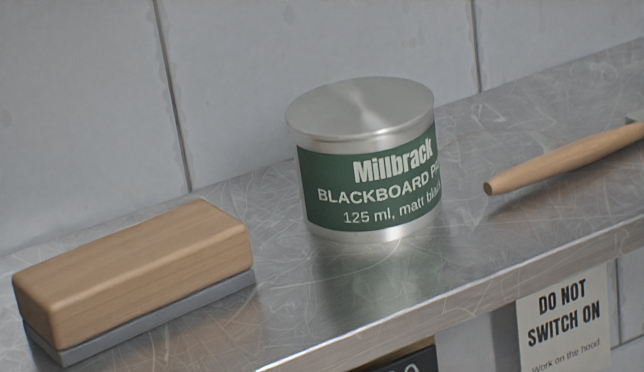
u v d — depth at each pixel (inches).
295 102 29.61
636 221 28.41
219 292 27.49
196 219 27.81
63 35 29.70
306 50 32.67
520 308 36.84
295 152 29.01
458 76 35.01
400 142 28.02
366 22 33.21
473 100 34.84
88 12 29.81
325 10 32.57
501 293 27.28
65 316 25.61
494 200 29.83
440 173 31.35
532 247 27.79
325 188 28.50
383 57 33.76
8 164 30.04
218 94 31.93
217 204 31.40
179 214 28.11
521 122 33.27
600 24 36.67
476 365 38.43
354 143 27.82
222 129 32.27
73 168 30.79
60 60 29.85
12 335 27.33
